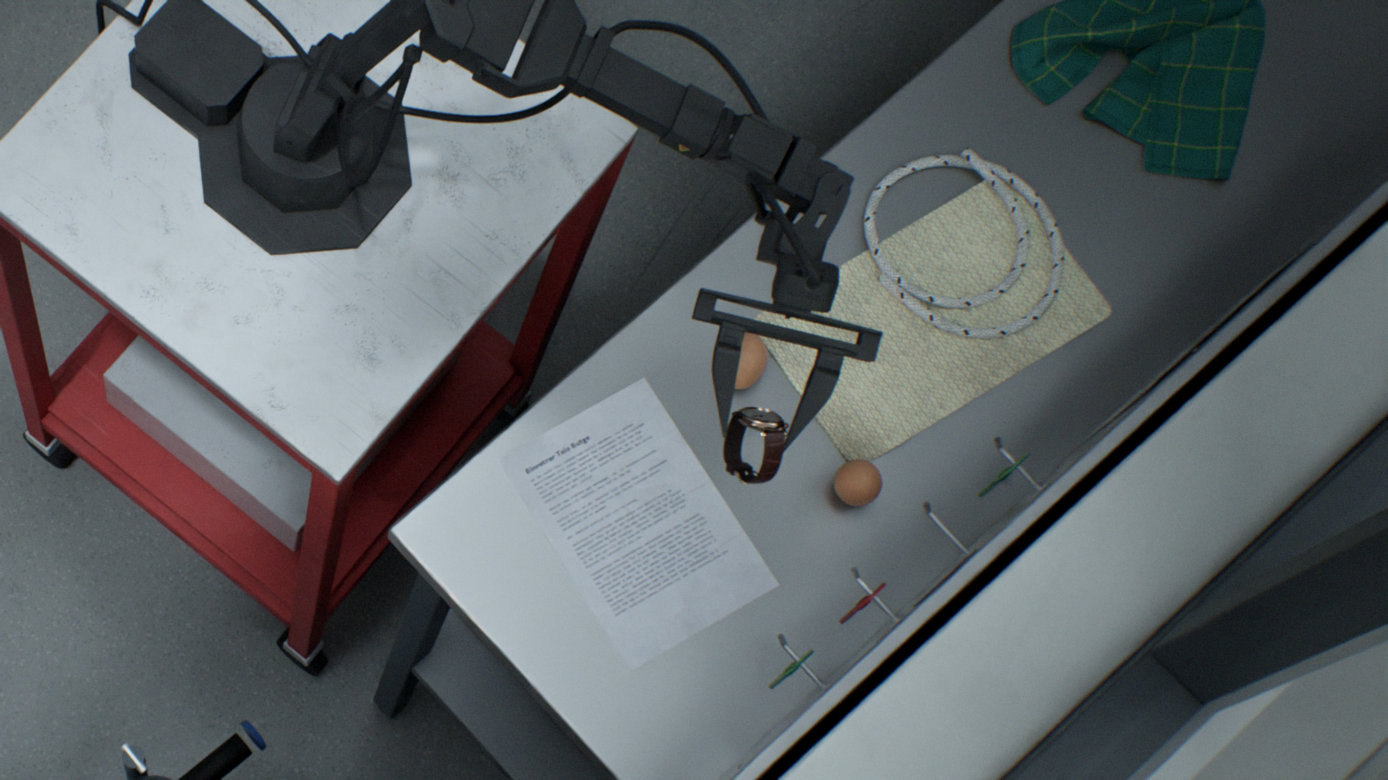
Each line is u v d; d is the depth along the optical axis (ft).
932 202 7.389
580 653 6.925
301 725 9.685
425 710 9.721
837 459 7.129
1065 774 5.903
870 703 6.066
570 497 7.064
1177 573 6.196
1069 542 6.211
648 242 10.372
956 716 6.064
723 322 6.087
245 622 9.805
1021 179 7.372
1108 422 6.995
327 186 6.982
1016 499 7.111
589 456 7.104
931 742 6.041
